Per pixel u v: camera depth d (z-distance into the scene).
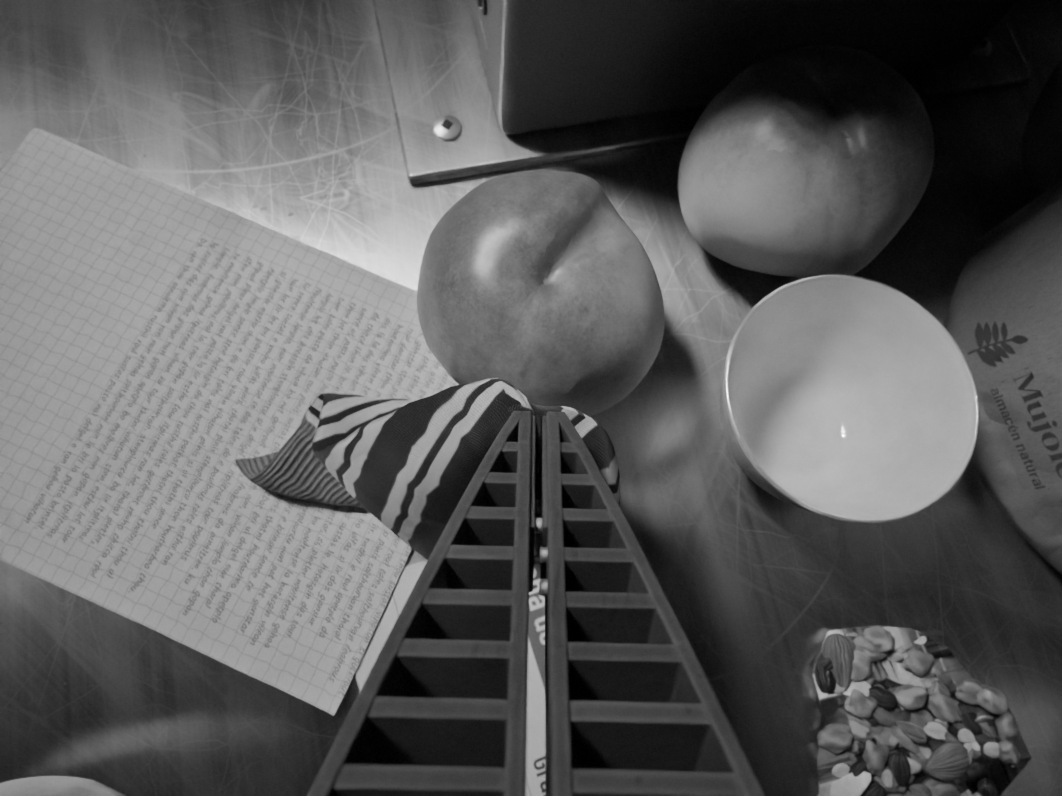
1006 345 0.239
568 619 0.135
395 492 0.221
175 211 0.286
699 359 0.284
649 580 0.138
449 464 0.204
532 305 0.208
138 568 0.250
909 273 0.300
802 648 0.257
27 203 0.283
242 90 0.304
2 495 0.253
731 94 0.247
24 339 0.268
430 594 0.134
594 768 0.124
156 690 0.240
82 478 0.256
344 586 0.251
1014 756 0.243
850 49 0.243
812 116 0.232
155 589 0.248
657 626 0.133
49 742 0.234
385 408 0.253
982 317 0.263
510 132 0.294
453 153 0.295
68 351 0.268
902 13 0.276
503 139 0.298
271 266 0.282
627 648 0.126
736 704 0.250
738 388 0.264
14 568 0.248
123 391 0.265
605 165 0.305
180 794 0.233
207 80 0.304
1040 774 0.251
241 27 0.312
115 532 0.252
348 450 0.220
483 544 0.156
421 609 0.133
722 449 0.275
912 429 0.244
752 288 0.294
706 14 0.253
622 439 0.273
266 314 0.277
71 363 0.267
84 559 0.249
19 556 0.248
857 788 0.239
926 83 0.319
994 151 0.319
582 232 0.215
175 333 0.272
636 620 0.135
